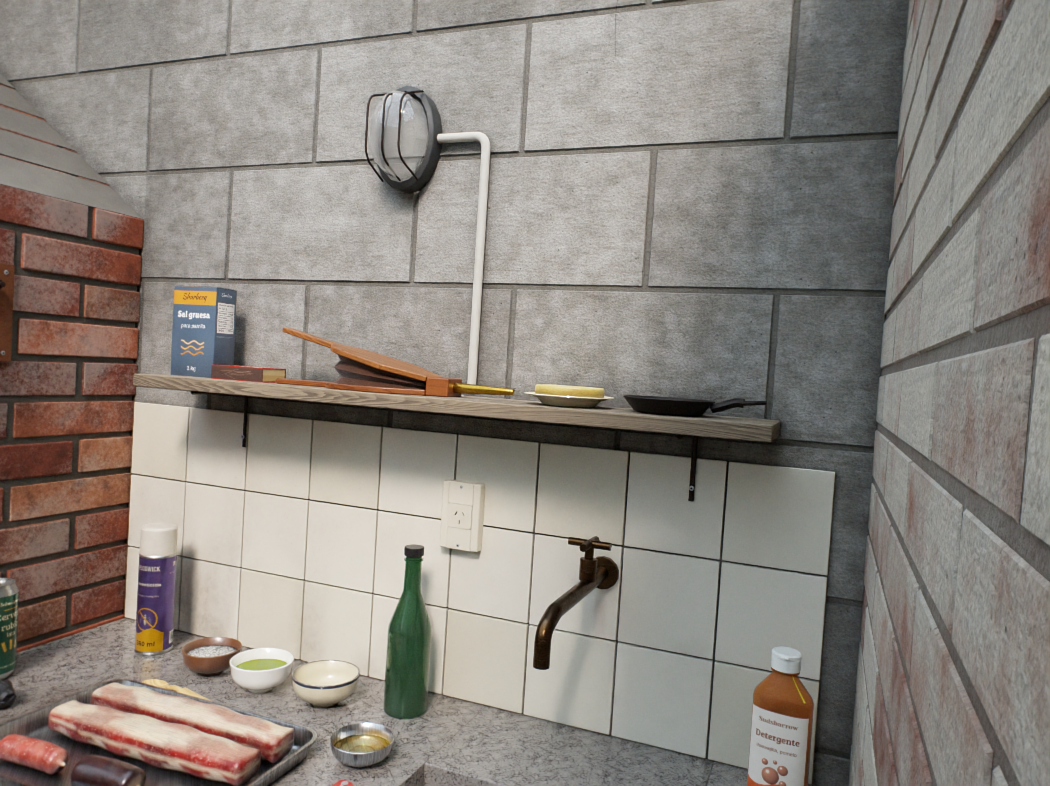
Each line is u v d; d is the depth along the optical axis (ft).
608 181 3.951
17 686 4.091
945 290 1.546
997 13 1.202
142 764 3.394
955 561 1.224
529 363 4.124
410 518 4.373
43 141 5.155
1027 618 0.782
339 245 4.571
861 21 3.502
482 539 4.204
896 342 2.656
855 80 3.512
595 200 3.977
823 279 3.571
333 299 4.589
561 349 4.055
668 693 3.827
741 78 3.701
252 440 4.793
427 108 4.224
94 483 4.949
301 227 4.674
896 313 2.772
